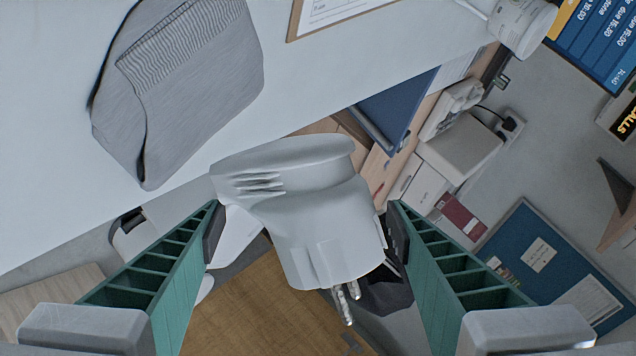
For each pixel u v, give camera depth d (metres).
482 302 0.099
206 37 0.276
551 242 1.720
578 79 1.417
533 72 1.530
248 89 0.341
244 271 2.772
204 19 0.264
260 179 0.146
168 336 0.101
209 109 0.325
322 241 0.141
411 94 1.038
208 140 0.371
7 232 0.272
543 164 1.639
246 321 2.592
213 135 0.371
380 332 2.814
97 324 0.080
